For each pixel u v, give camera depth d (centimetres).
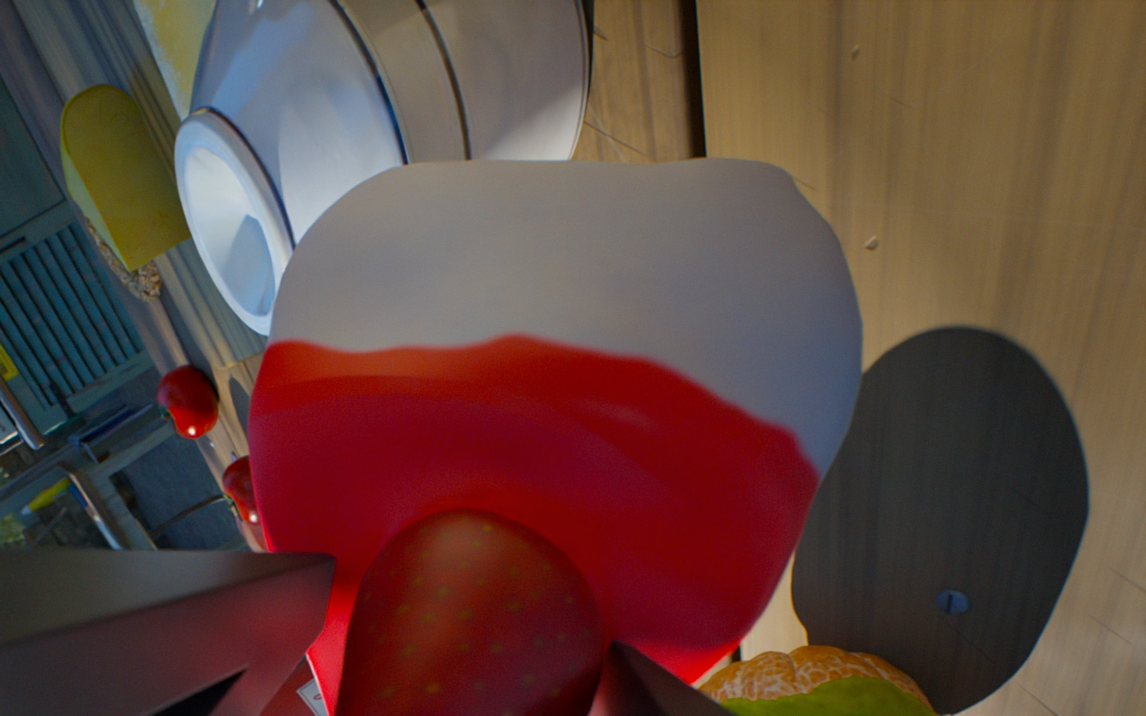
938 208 15.2
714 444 6.2
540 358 6.5
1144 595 16.2
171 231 43.3
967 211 14.9
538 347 6.6
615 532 6.4
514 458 6.6
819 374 6.6
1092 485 15.8
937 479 18.4
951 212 15.1
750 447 6.2
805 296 6.8
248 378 56.1
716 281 7.0
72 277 203.7
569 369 6.4
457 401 6.7
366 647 5.3
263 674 6.8
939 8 13.5
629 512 6.4
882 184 15.8
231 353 51.1
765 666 22.4
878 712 20.1
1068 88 12.8
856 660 21.4
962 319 16.0
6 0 51.5
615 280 7.1
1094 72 12.4
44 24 44.2
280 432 7.3
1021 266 14.7
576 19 18.6
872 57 14.7
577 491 6.5
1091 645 17.7
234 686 6.3
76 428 718.8
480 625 5.1
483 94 17.8
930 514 19.1
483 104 17.9
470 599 5.2
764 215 7.7
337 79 16.5
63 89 48.0
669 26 17.4
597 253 7.5
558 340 6.6
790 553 6.2
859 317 6.9
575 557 6.4
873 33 14.4
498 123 18.4
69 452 453.7
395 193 9.0
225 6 17.9
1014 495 17.2
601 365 6.4
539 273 7.3
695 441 6.2
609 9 18.3
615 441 6.3
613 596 6.5
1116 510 15.7
